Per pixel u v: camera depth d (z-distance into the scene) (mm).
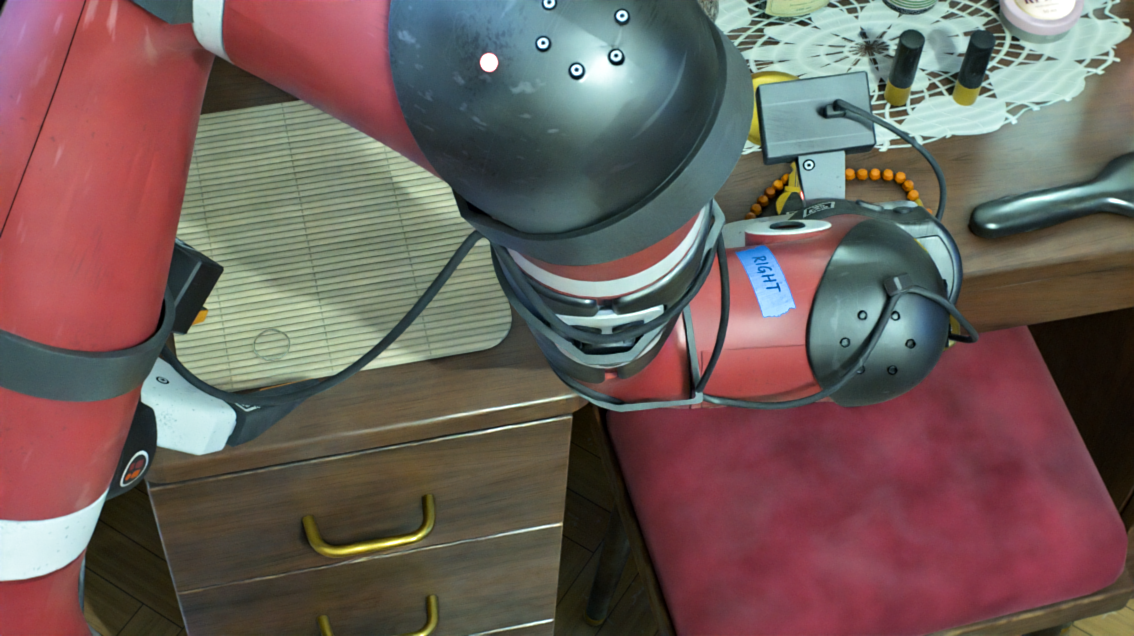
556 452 1391
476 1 633
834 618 1540
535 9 630
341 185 1416
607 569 1898
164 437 1169
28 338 743
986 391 1644
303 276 1372
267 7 659
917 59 1433
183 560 1404
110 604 2017
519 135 639
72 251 731
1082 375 1772
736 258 1047
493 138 643
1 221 721
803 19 1521
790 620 1534
